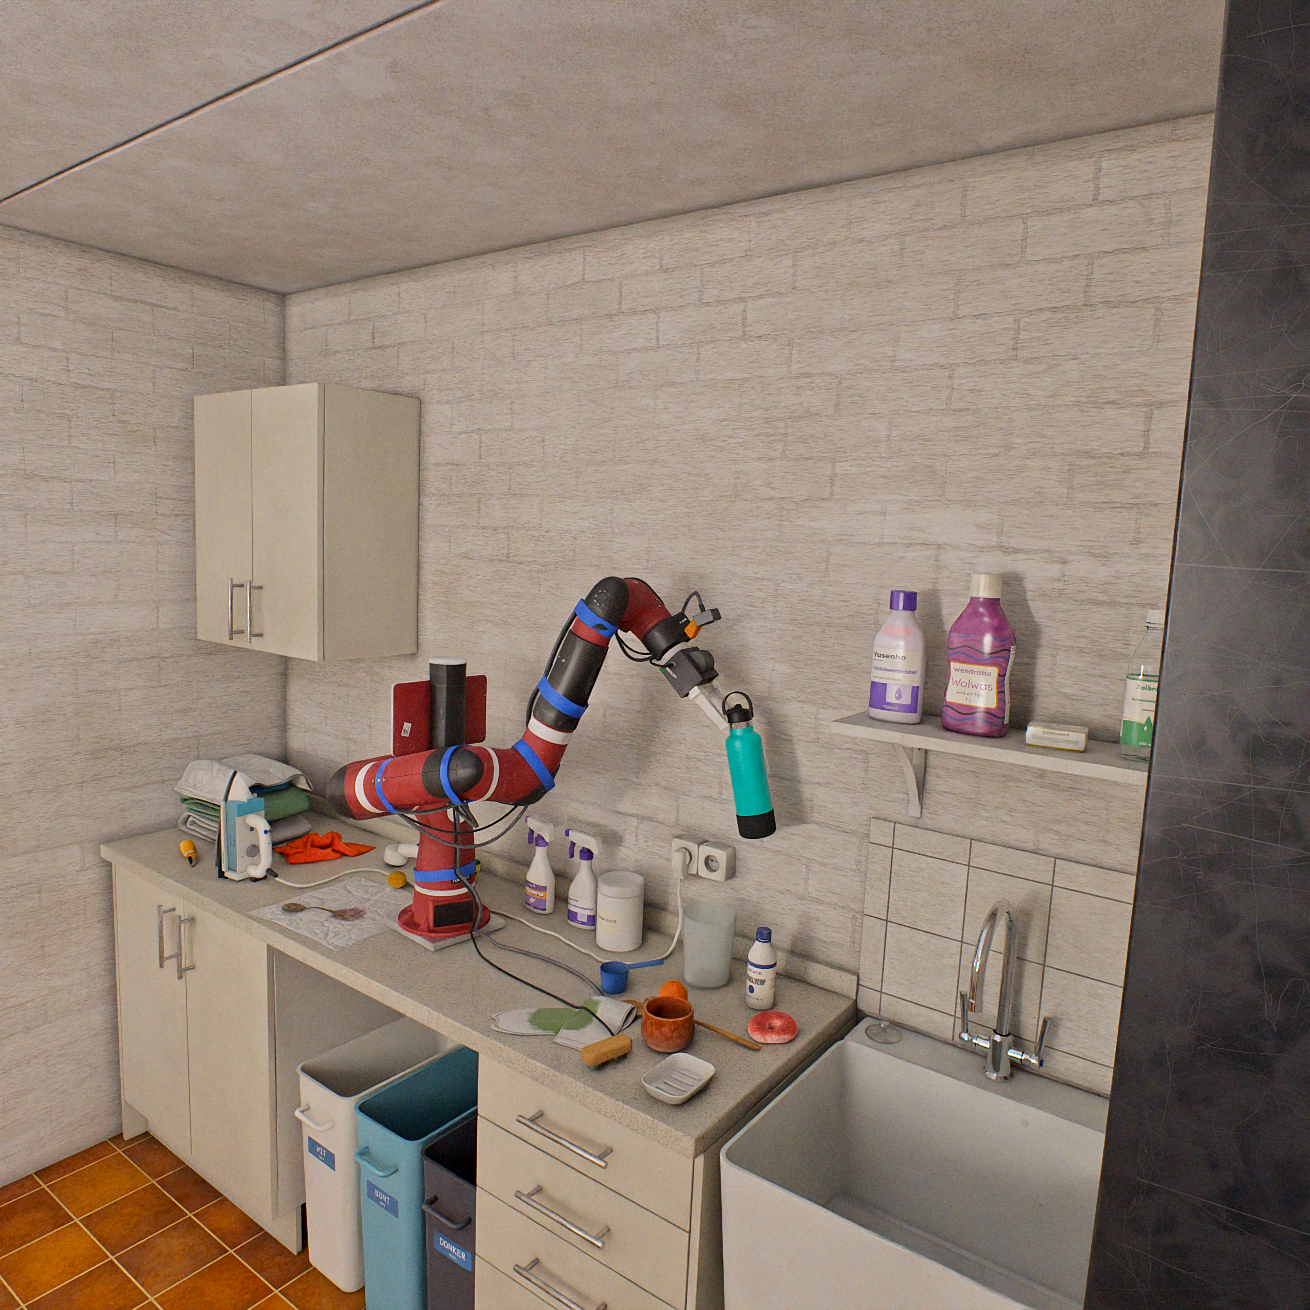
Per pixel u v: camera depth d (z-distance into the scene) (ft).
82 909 8.583
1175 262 4.895
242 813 7.786
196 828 8.874
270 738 9.958
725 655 6.733
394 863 8.292
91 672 8.435
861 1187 5.895
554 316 7.443
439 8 4.119
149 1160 8.712
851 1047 5.912
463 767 5.744
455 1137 6.741
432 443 8.394
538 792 6.104
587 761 7.583
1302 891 1.502
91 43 4.517
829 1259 4.397
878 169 5.708
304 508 7.830
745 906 6.789
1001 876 5.651
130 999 8.651
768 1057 5.512
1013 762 4.939
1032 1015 5.599
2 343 7.594
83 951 8.627
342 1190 7.163
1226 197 1.492
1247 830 1.542
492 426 7.937
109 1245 7.652
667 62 4.521
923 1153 5.654
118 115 5.341
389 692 9.012
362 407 7.959
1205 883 1.584
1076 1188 5.140
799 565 6.332
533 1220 5.629
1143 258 4.982
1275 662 1.502
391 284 8.568
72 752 8.375
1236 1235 1.591
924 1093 5.646
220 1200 8.245
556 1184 5.476
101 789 8.612
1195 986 1.604
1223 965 1.576
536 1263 5.595
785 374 6.287
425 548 8.552
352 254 7.999
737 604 6.642
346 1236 7.220
